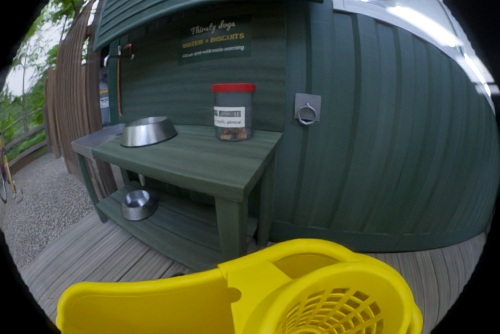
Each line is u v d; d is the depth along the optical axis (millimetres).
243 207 308
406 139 415
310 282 140
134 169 351
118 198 770
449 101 270
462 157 283
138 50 628
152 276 522
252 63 510
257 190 692
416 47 274
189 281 178
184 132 563
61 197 839
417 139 401
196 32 518
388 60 357
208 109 624
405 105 379
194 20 499
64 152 1141
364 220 584
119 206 710
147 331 182
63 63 701
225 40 503
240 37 484
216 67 553
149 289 154
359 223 599
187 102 642
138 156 369
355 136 492
